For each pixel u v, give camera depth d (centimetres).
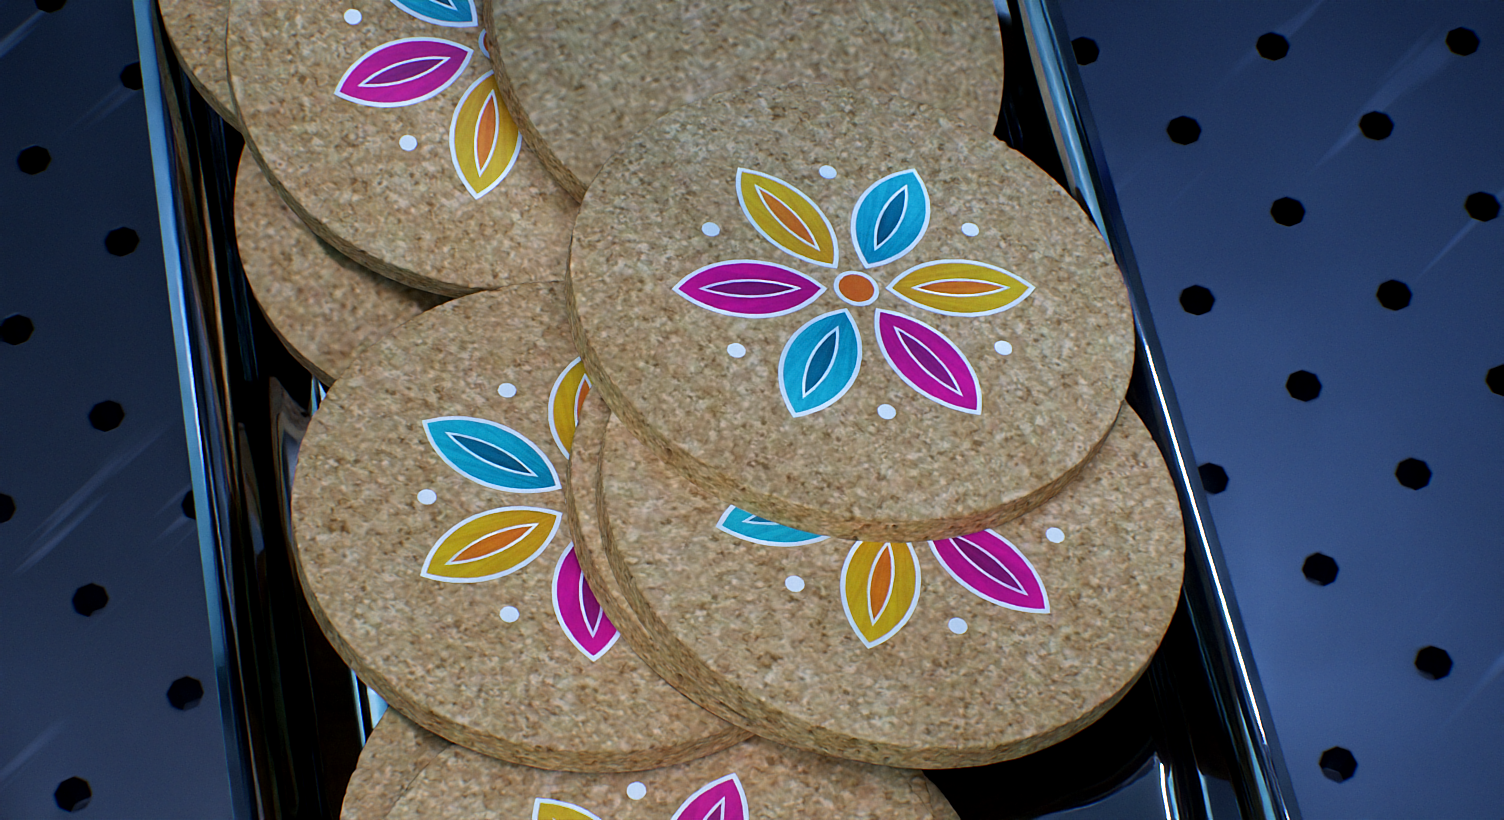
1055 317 51.2
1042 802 51.9
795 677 46.5
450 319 51.8
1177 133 58.7
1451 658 53.4
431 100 53.7
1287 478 54.9
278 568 53.6
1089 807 51.9
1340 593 54.0
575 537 48.7
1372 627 53.7
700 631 46.7
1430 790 52.4
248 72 53.3
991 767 52.2
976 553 48.6
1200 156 57.7
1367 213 57.1
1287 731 52.9
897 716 46.4
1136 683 52.6
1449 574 54.1
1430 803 52.3
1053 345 50.8
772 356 49.5
